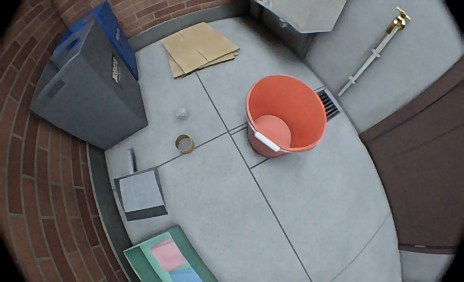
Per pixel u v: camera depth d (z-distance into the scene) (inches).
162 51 36.06
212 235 21.90
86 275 7.31
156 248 19.97
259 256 20.66
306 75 33.83
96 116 17.80
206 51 34.15
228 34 38.63
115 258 14.44
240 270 19.68
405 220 16.65
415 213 13.72
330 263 19.23
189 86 31.52
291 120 26.81
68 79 10.07
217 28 39.87
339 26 20.21
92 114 16.93
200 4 34.13
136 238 20.63
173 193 24.08
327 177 25.41
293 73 33.76
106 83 14.89
